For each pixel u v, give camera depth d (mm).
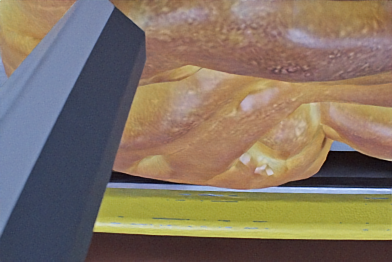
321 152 130
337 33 73
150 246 281
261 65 76
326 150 132
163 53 77
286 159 119
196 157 116
